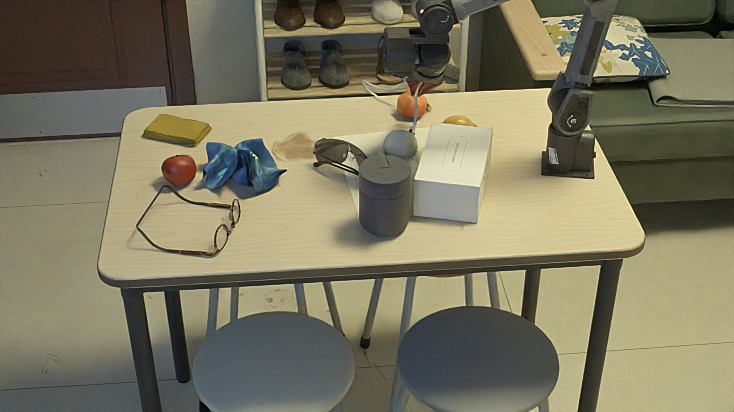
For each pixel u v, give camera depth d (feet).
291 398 6.382
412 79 6.567
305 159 6.790
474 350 6.721
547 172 6.622
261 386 6.466
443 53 6.147
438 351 6.716
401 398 7.079
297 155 6.826
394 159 6.038
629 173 9.625
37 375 8.653
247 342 6.791
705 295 9.452
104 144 11.602
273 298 9.449
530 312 8.465
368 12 10.475
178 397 8.447
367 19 10.340
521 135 7.022
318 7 10.298
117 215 6.293
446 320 6.958
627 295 9.460
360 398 8.433
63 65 11.139
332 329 6.905
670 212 10.505
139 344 6.226
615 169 9.586
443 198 6.157
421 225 6.198
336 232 6.145
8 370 8.700
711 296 9.440
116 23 10.930
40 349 8.909
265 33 10.096
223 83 11.452
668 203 10.633
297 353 6.706
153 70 11.288
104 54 11.118
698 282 9.603
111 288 9.570
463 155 6.333
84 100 11.410
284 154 6.837
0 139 11.591
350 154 6.832
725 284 9.577
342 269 5.902
